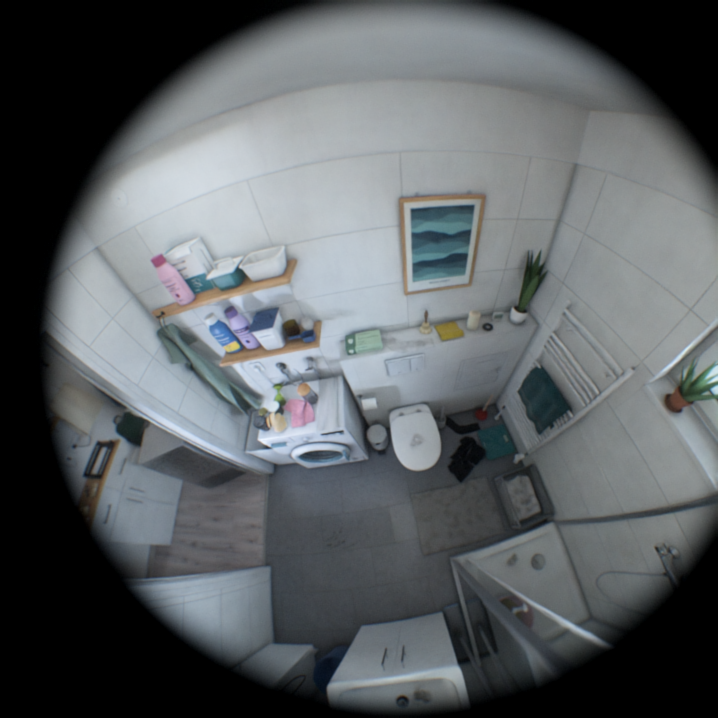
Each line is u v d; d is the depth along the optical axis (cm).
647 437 70.6
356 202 81.5
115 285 68.4
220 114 46.1
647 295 65.2
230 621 75.9
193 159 53.1
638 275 67.2
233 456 140.9
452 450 197.5
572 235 95.5
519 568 121.4
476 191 85.6
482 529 150.7
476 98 57.9
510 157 75.3
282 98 48.7
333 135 61.9
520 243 109.0
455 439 204.3
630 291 72.4
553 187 86.5
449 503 166.9
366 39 24.6
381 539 151.4
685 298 50.6
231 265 77.9
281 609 112.5
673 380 69.0
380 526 158.1
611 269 79.1
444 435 207.7
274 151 60.8
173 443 120.9
